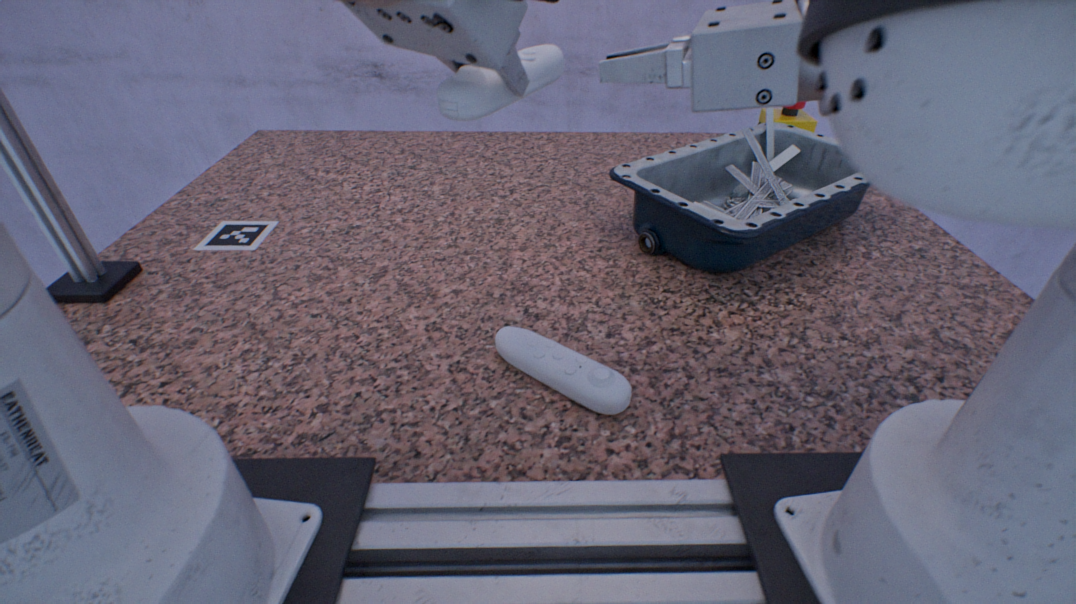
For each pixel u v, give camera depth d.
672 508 0.307
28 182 0.461
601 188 0.747
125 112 1.084
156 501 0.204
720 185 0.708
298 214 0.670
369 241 0.618
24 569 0.165
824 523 0.280
